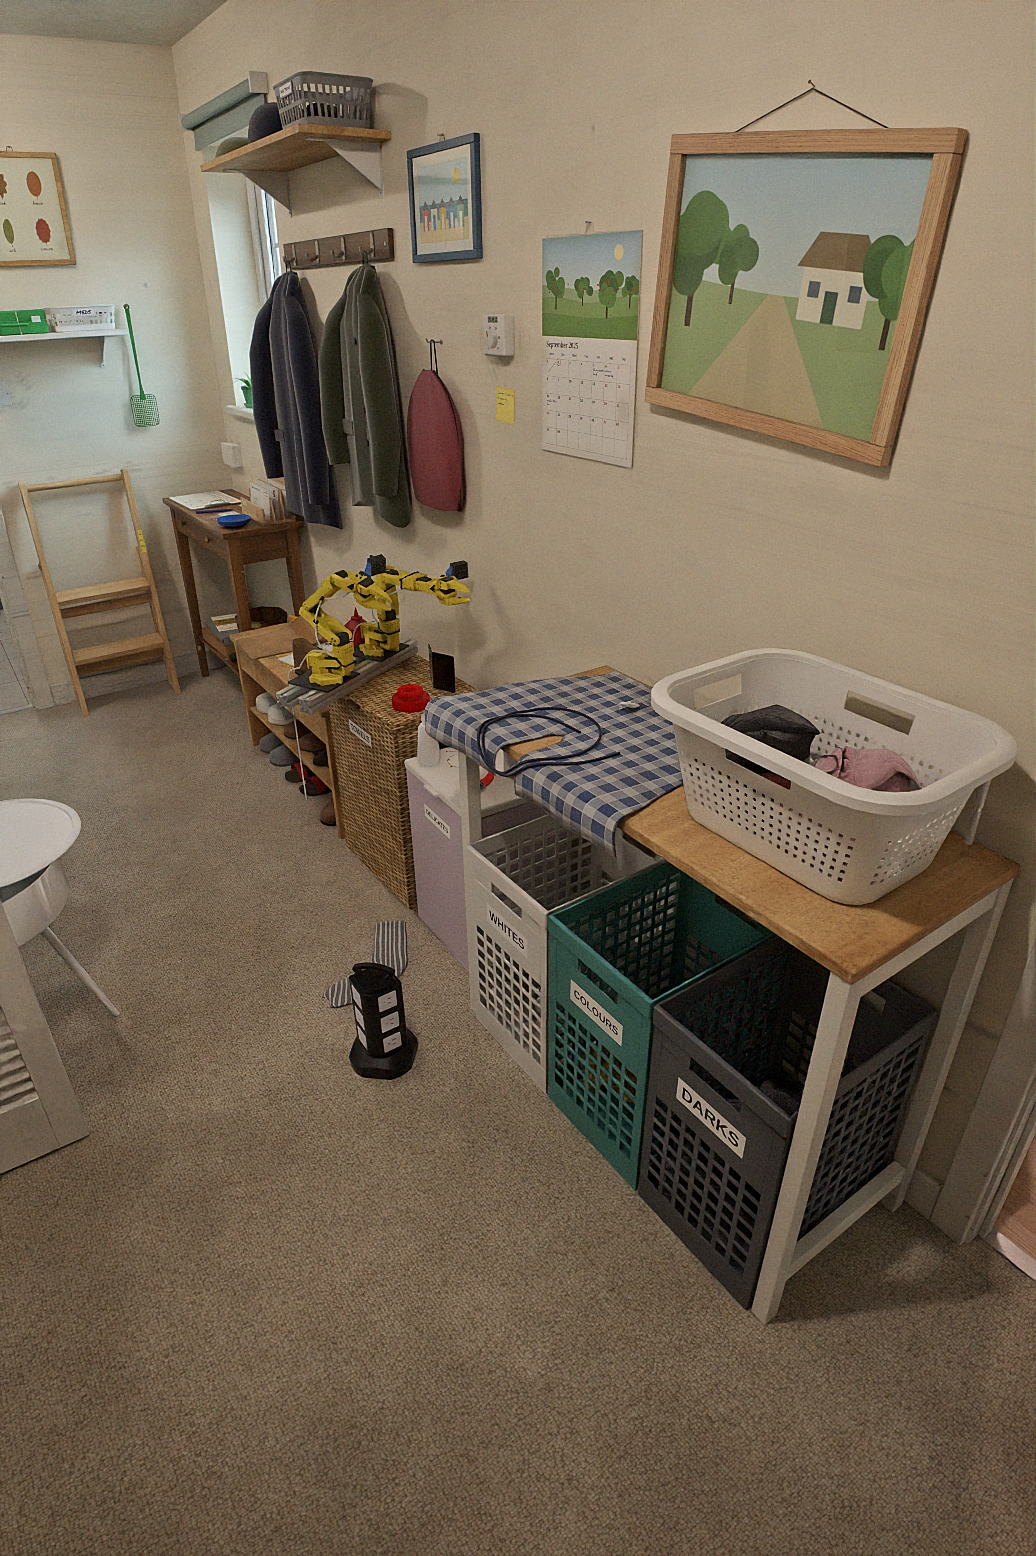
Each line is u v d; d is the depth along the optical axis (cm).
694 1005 149.9
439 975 222.5
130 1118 183.1
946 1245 156.5
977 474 116.6
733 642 163.2
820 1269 153.2
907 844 111.2
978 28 99.3
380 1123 182.4
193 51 286.6
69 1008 211.9
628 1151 175.5
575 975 162.7
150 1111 184.8
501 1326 145.3
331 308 256.6
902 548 129.2
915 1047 141.5
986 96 101.1
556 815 146.2
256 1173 171.7
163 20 271.3
